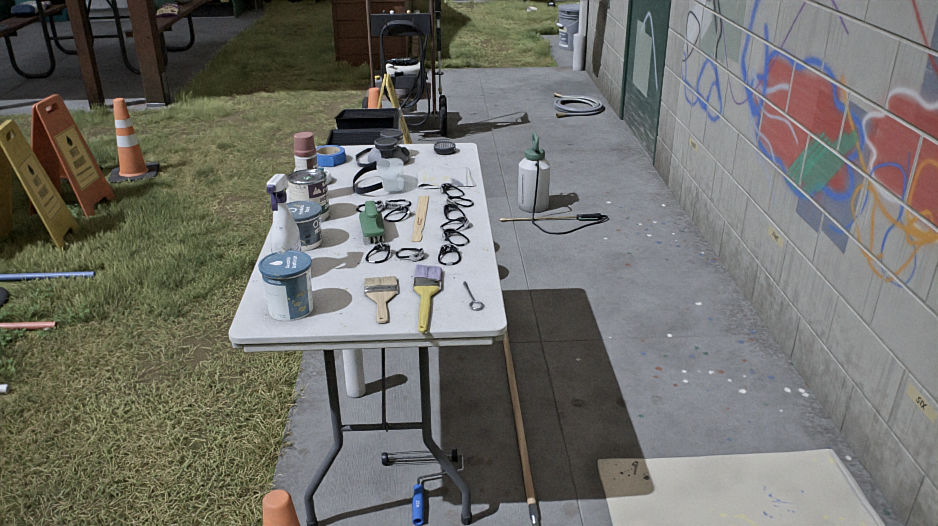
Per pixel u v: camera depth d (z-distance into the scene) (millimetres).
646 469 2359
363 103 4964
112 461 2396
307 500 2107
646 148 4808
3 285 3414
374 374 2805
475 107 5666
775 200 2948
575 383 2749
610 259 3570
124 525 2170
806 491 2267
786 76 2817
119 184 4438
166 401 2684
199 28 8339
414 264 1966
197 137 5152
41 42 7872
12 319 3121
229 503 2251
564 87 6123
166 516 2201
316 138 5112
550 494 2277
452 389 2725
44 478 2351
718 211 3570
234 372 2824
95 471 2379
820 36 2553
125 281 3370
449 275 1914
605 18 5751
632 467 2365
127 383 2777
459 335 1702
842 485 2282
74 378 2796
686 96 3958
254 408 2627
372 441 2488
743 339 2983
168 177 4527
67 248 3701
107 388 2751
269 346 1697
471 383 2754
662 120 4397
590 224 3887
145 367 2863
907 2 2066
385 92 4869
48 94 6127
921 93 2022
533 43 7364
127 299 3267
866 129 2297
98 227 3868
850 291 2419
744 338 2989
